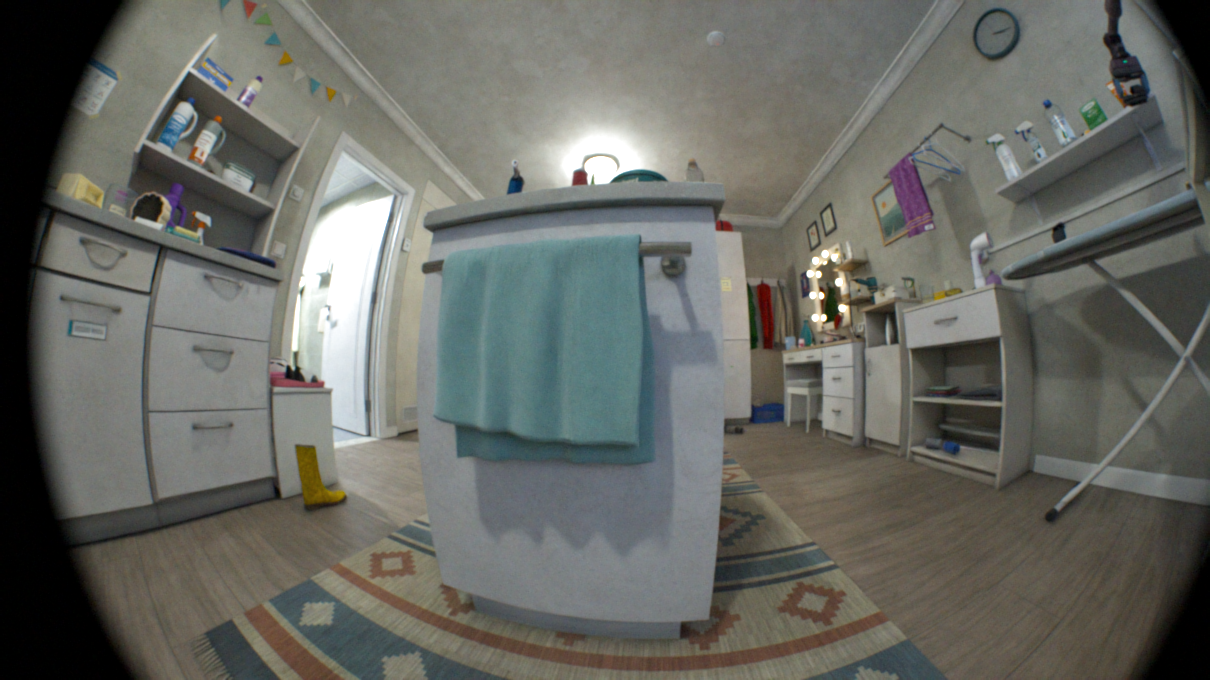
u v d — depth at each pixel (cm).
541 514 43.1
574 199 47.7
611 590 40.7
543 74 151.5
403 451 147.5
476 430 41.3
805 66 132.0
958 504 59.4
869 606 36.8
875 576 45.9
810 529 78.9
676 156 253.4
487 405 36.6
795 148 220.8
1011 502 43.5
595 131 217.7
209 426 28.0
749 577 59.8
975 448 82.9
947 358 116.2
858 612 36.4
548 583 41.1
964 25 45.8
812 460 152.3
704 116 198.0
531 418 36.5
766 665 30.3
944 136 93.3
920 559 44.3
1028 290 61.5
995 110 54.6
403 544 59.5
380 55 95.8
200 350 28.3
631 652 37.4
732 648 36.4
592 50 136.0
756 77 151.3
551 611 40.2
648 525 42.3
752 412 300.4
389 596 37.5
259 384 50.7
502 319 38.9
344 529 54.6
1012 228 65.9
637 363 37.4
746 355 295.8
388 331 180.9
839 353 185.4
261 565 22.8
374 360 168.6
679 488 43.0
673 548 41.5
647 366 40.8
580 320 38.2
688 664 33.7
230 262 37.5
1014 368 60.2
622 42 131.0
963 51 55.5
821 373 273.5
